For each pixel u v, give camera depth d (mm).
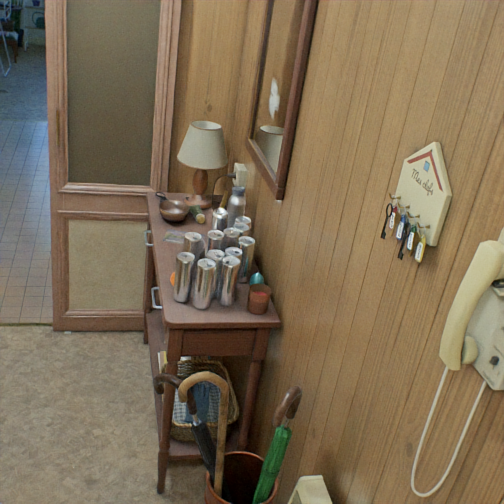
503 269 836
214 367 2646
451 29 1042
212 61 2569
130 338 3063
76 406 2603
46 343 2941
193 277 2081
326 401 1575
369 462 1323
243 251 2047
